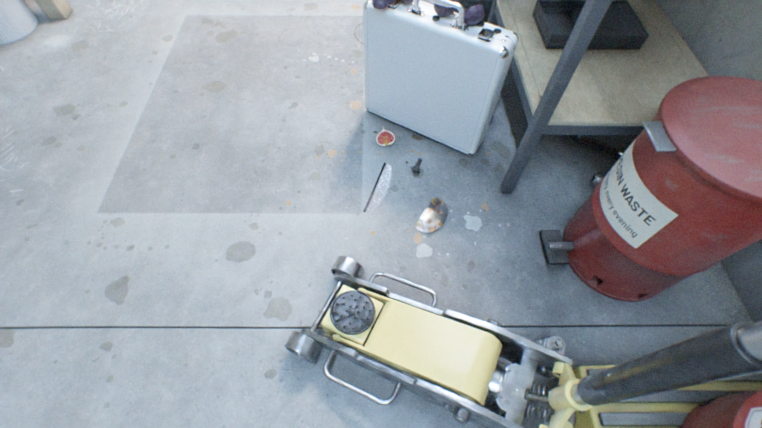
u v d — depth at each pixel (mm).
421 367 740
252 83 1369
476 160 1188
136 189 1119
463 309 937
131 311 926
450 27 921
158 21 1566
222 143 1216
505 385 753
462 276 983
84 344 884
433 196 1115
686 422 704
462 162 1184
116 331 901
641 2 1152
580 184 1143
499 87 996
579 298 954
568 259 968
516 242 1037
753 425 569
